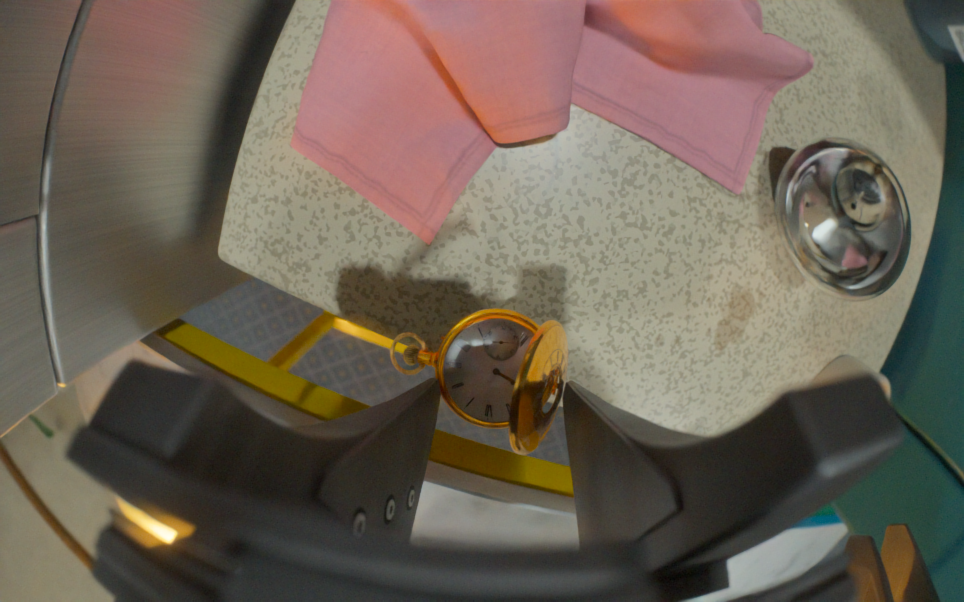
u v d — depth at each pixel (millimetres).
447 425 1254
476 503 179
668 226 154
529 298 171
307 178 161
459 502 179
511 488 187
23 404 67
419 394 113
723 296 161
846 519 147
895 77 95
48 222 72
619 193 152
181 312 182
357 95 145
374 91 144
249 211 169
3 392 55
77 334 100
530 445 115
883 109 108
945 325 106
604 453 82
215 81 134
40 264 74
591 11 116
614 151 147
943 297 112
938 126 90
